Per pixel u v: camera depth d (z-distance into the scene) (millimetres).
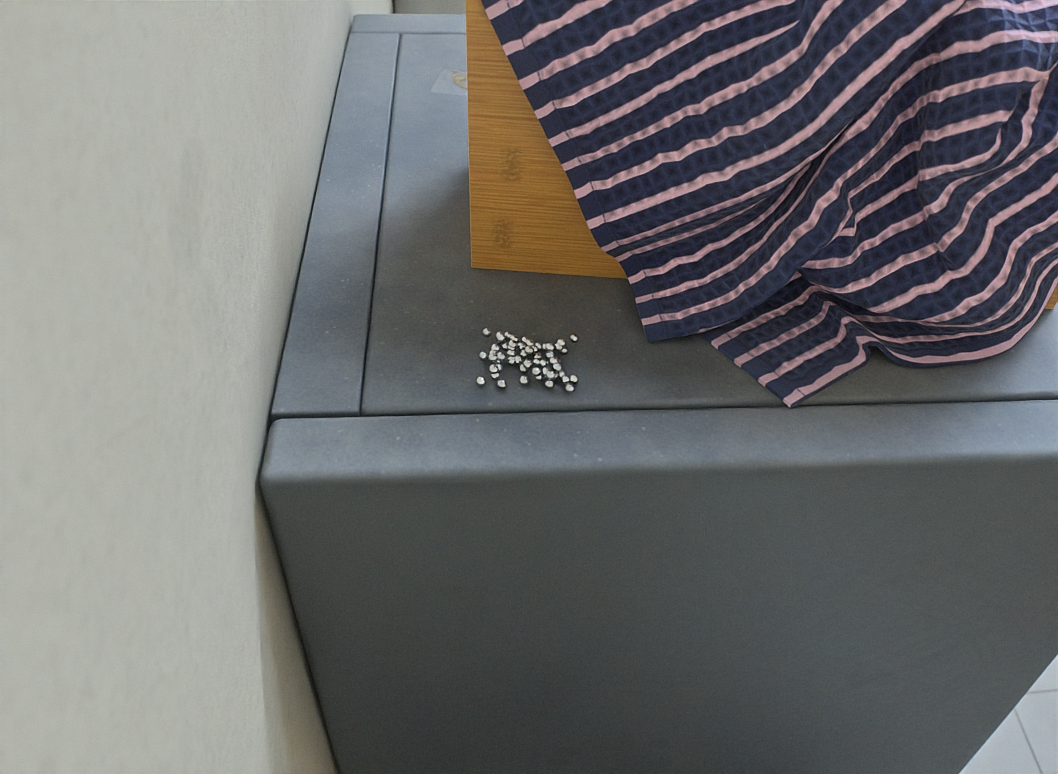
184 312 302
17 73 188
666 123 429
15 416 187
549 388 430
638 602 470
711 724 571
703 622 487
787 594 474
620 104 420
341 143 593
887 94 409
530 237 484
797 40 380
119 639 239
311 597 446
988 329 451
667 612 478
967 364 456
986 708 589
